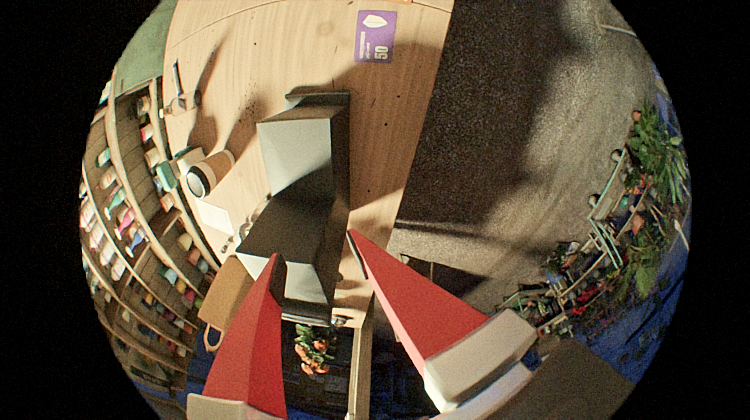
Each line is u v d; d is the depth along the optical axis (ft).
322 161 0.629
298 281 0.552
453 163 4.192
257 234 0.535
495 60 2.612
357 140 0.953
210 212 1.290
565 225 5.477
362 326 2.960
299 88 0.763
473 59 2.686
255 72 0.670
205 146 0.900
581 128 3.093
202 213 1.302
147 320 1.407
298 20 0.525
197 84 0.609
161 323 2.097
